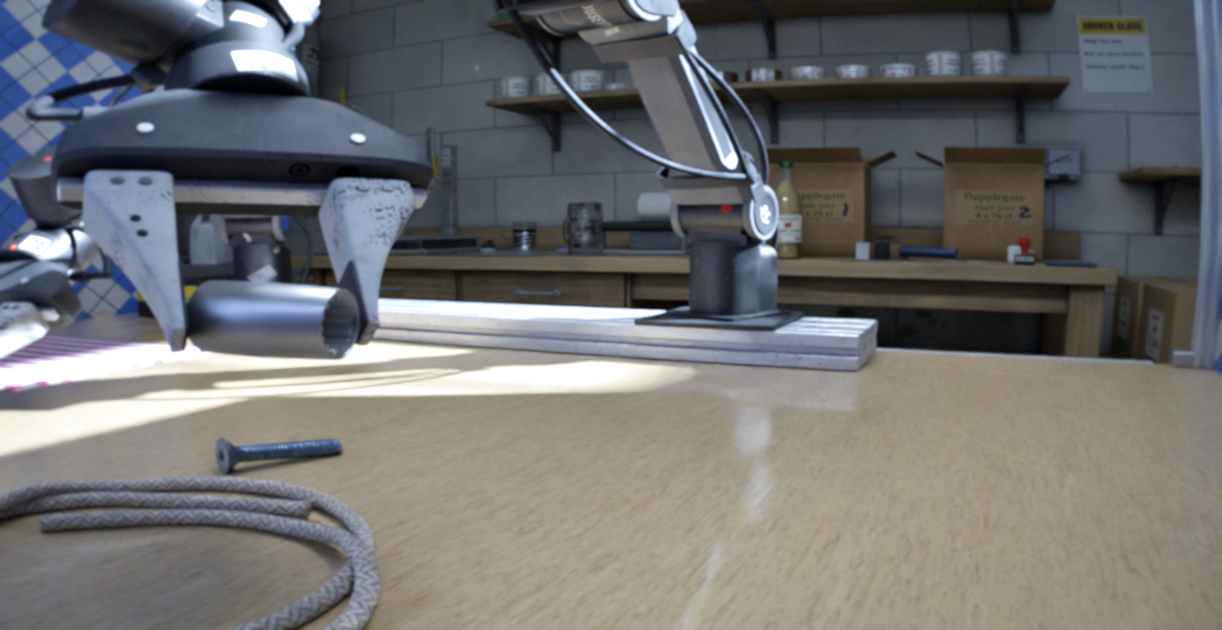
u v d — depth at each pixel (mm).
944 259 1987
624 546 299
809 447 436
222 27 300
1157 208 2000
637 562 283
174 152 250
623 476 389
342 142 289
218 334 231
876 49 2255
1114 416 475
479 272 2225
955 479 367
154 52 289
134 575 250
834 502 343
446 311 864
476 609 243
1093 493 331
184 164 256
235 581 254
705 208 730
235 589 247
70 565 253
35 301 452
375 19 2933
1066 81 1833
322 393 584
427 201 2956
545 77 2421
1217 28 574
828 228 2097
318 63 2861
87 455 397
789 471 392
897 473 382
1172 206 1989
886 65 2033
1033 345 2216
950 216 1967
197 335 232
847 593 250
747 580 265
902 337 2371
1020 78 1880
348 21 2986
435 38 2839
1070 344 1653
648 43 589
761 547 295
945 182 1957
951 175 1948
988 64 1917
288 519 302
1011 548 277
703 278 738
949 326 2309
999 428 461
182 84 278
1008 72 2114
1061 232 2112
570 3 514
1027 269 1642
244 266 995
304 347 230
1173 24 1889
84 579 242
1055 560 262
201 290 235
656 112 663
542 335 793
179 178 261
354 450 431
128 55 288
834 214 2085
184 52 296
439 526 319
